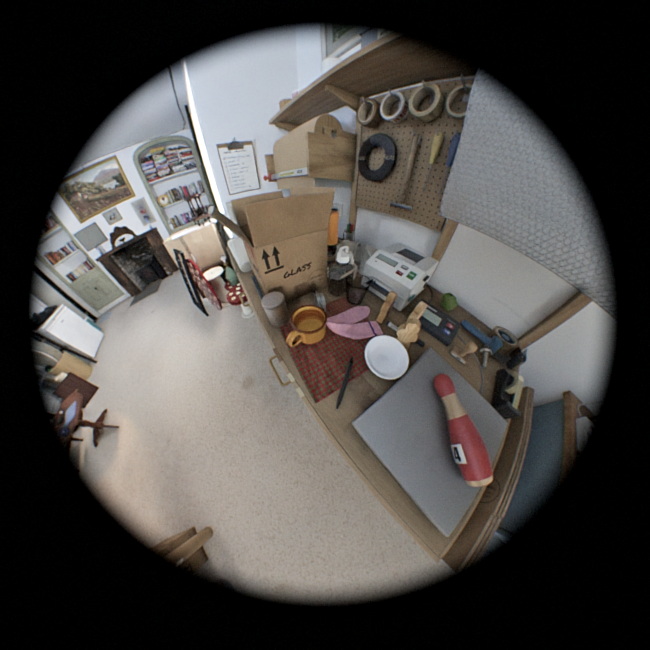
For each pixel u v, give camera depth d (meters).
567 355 0.200
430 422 0.234
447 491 0.142
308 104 0.384
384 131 0.364
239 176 0.692
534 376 0.308
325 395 0.316
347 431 0.263
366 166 0.495
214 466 0.677
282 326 0.450
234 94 0.353
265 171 0.764
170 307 1.772
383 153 0.428
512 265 0.302
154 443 0.678
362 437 0.234
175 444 0.718
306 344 0.407
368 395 0.313
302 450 0.811
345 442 0.249
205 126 0.406
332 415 0.287
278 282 0.441
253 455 0.766
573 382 0.182
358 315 0.471
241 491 0.596
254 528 0.447
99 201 0.920
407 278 0.417
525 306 0.302
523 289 0.294
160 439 0.712
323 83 0.249
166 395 0.965
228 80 0.287
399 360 0.353
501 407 0.219
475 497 0.133
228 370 1.192
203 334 1.453
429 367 0.316
